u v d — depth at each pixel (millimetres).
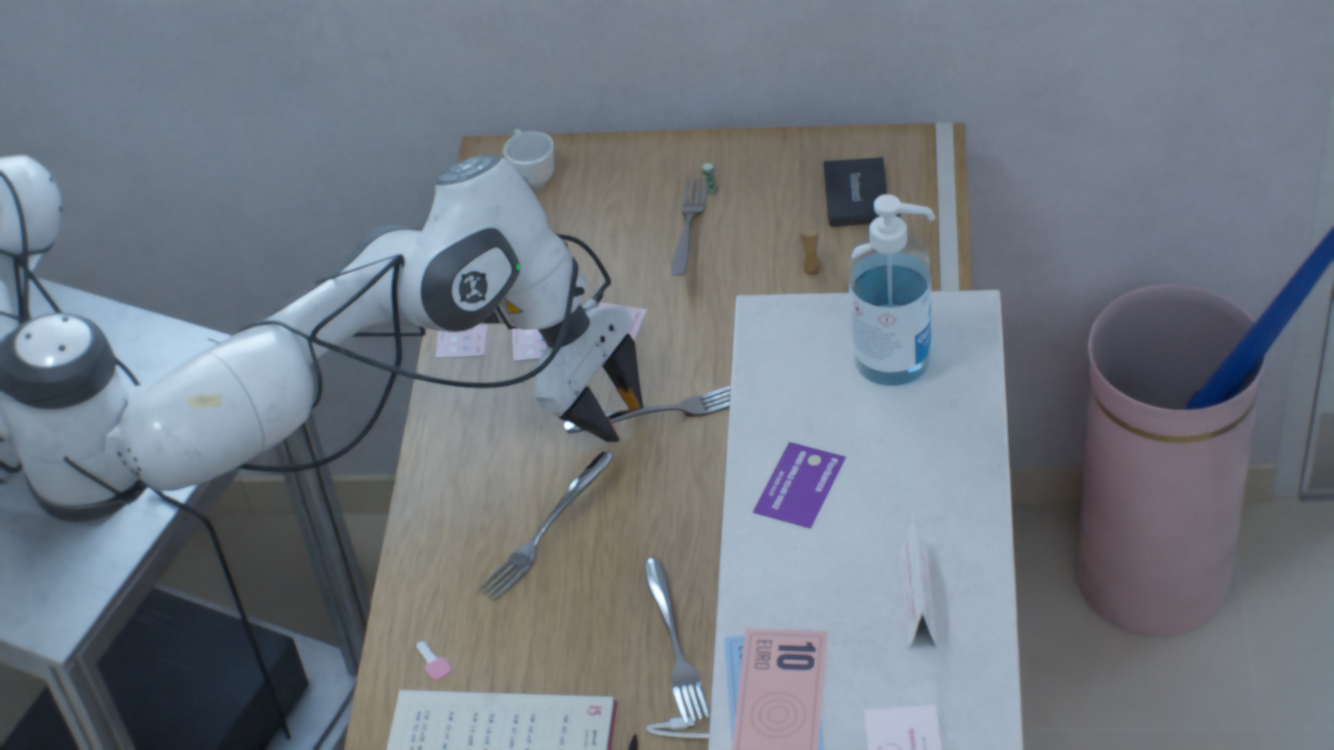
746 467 1964
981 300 2080
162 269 3043
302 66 2775
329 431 3260
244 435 2060
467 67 2761
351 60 2763
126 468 2070
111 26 2746
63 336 2006
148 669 2885
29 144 2894
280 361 2085
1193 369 2997
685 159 2706
